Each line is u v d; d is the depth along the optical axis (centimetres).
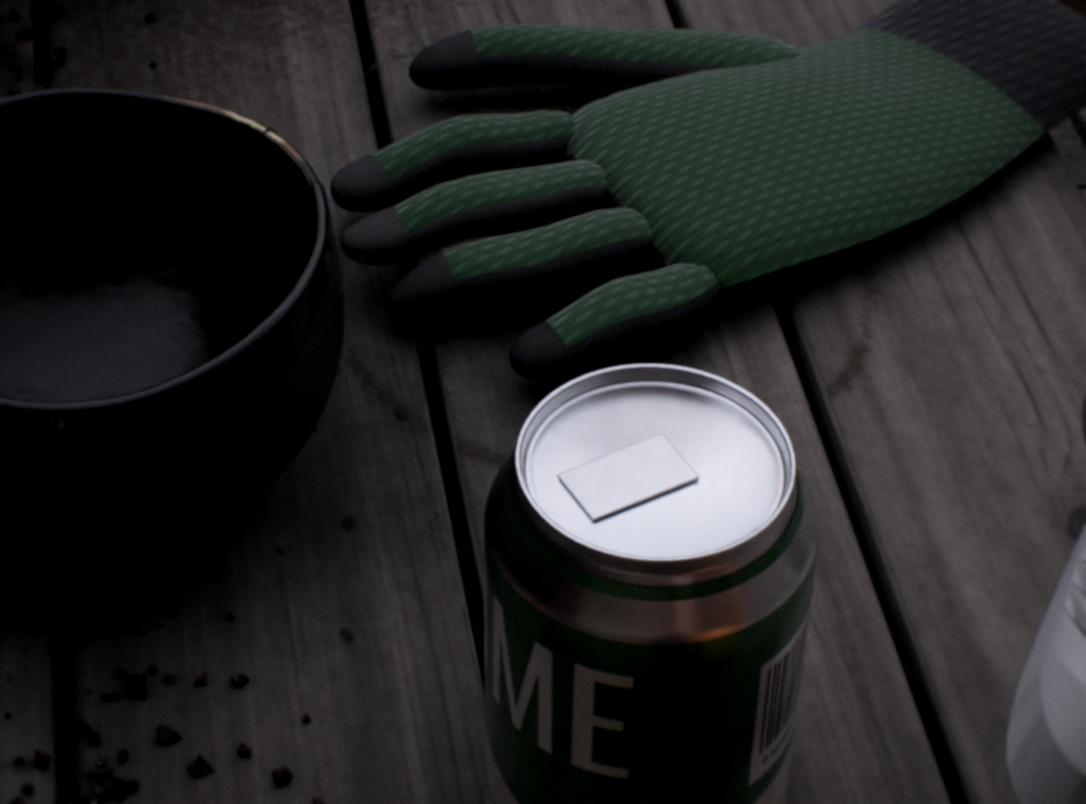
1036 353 68.9
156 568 62.8
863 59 76.0
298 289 58.5
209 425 57.5
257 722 59.2
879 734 59.1
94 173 66.2
